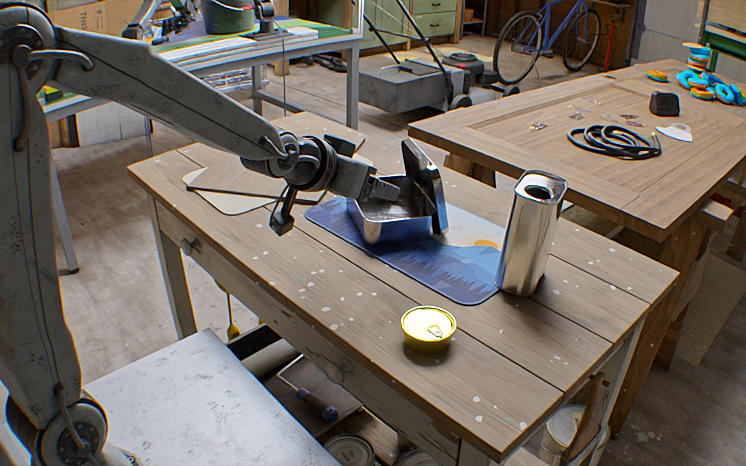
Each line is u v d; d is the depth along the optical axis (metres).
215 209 0.982
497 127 1.640
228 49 2.218
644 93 2.127
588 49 5.759
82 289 2.015
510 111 1.747
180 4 2.231
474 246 0.927
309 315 0.760
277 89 4.253
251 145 0.554
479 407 0.641
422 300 0.802
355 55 2.729
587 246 0.957
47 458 0.411
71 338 0.409
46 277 0.376
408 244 0.918
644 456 1.558
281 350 1.445
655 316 1.486
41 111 0.330
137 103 0.415
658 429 1.648
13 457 0.200
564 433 1.395
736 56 3.447
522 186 0.771
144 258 2.228
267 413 0.779
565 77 5.136
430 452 0.741
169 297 1.304
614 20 5.413
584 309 0.808
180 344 0.879
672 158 1.566
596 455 1.373
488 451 0.602
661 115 1.916
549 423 1.417
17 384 0.376
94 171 2.919
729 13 3.250
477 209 1.040
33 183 0.342
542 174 0.811
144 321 1.900
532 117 1.746
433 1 5.485
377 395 0.776
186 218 0.955
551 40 4.797
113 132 3.283
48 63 0.325
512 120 1.705
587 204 1.287
